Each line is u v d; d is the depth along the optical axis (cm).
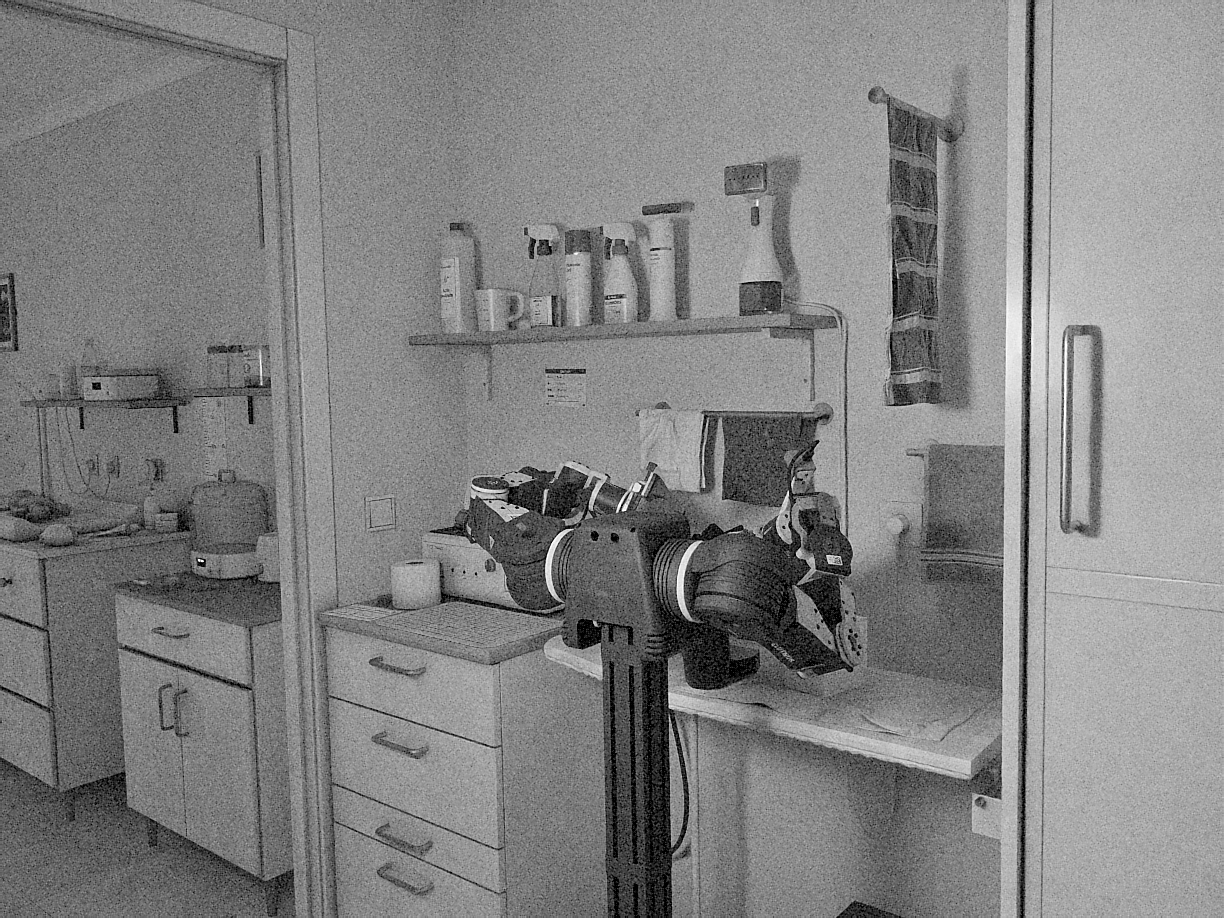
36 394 436.1
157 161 356.1
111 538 341.5
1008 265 116.0
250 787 262.1
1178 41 105.2
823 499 143.4
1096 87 110.4
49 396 396.5
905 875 194.7
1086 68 110.9
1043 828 119.8
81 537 345.7
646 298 224.2
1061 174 113.3
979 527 173.4
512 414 253.4
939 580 178.7
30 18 186.1
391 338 244.7
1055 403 115.5
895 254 159.3
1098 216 111.2
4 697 345.1
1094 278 112.0
